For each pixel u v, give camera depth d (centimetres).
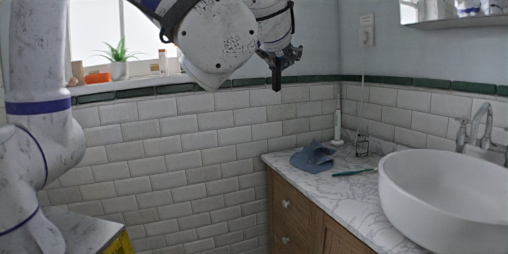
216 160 96.8
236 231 108.1
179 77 79.8
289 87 103.0
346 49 106.7
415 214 36.6
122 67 72.4
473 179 49.2
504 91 45.3
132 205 86.5
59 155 42.2
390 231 46.8
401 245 41.8
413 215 37.1
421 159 59.6
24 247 28.2
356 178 74.7
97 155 77.9
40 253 31.1
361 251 51.9
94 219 49.6
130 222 87.3
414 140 77.9
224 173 99.3
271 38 47.3
